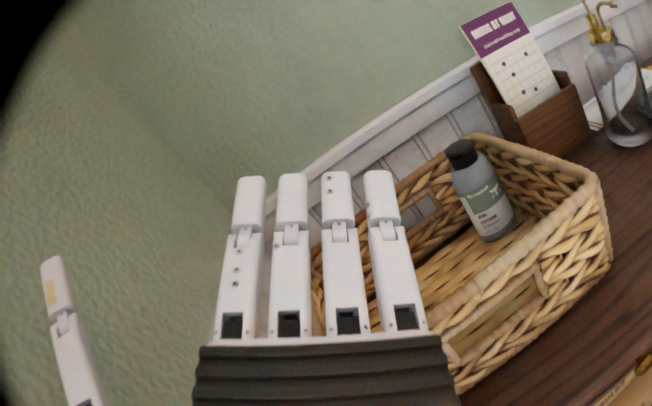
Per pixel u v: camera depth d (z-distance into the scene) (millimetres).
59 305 98
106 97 314
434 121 505
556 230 242
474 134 405
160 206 327
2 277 110
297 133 471
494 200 379
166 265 283
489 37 385
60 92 223
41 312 131
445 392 89
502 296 253
